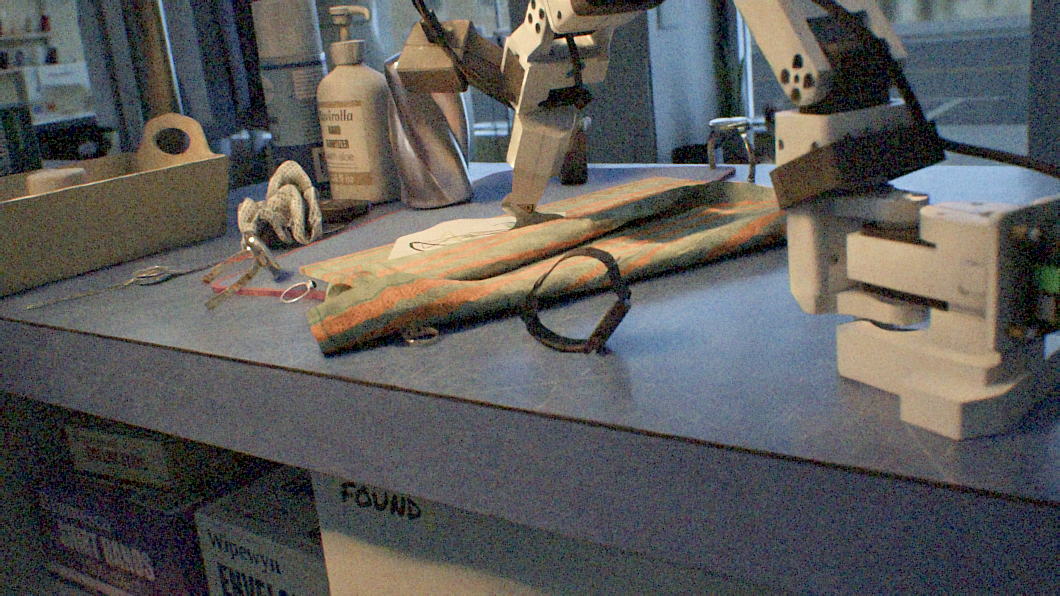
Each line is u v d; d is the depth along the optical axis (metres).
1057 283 0.352
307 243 0.804
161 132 0.989
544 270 0.610
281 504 0.769
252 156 5.971
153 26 0.968
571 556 0.480
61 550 0.902
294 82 0.997
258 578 0.739
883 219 0.416
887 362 0.416
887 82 0.430
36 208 0.755
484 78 0.636
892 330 0.447
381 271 0.615
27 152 1.442
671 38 4.085
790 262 0.454
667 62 4.071
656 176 0.933
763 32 0.433
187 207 0.859
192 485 0.849
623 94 4.052
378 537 0.558
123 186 0.807
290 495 0.782
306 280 0.686
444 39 0.616
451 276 0.593
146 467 0.837
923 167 0.443
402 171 0.883
